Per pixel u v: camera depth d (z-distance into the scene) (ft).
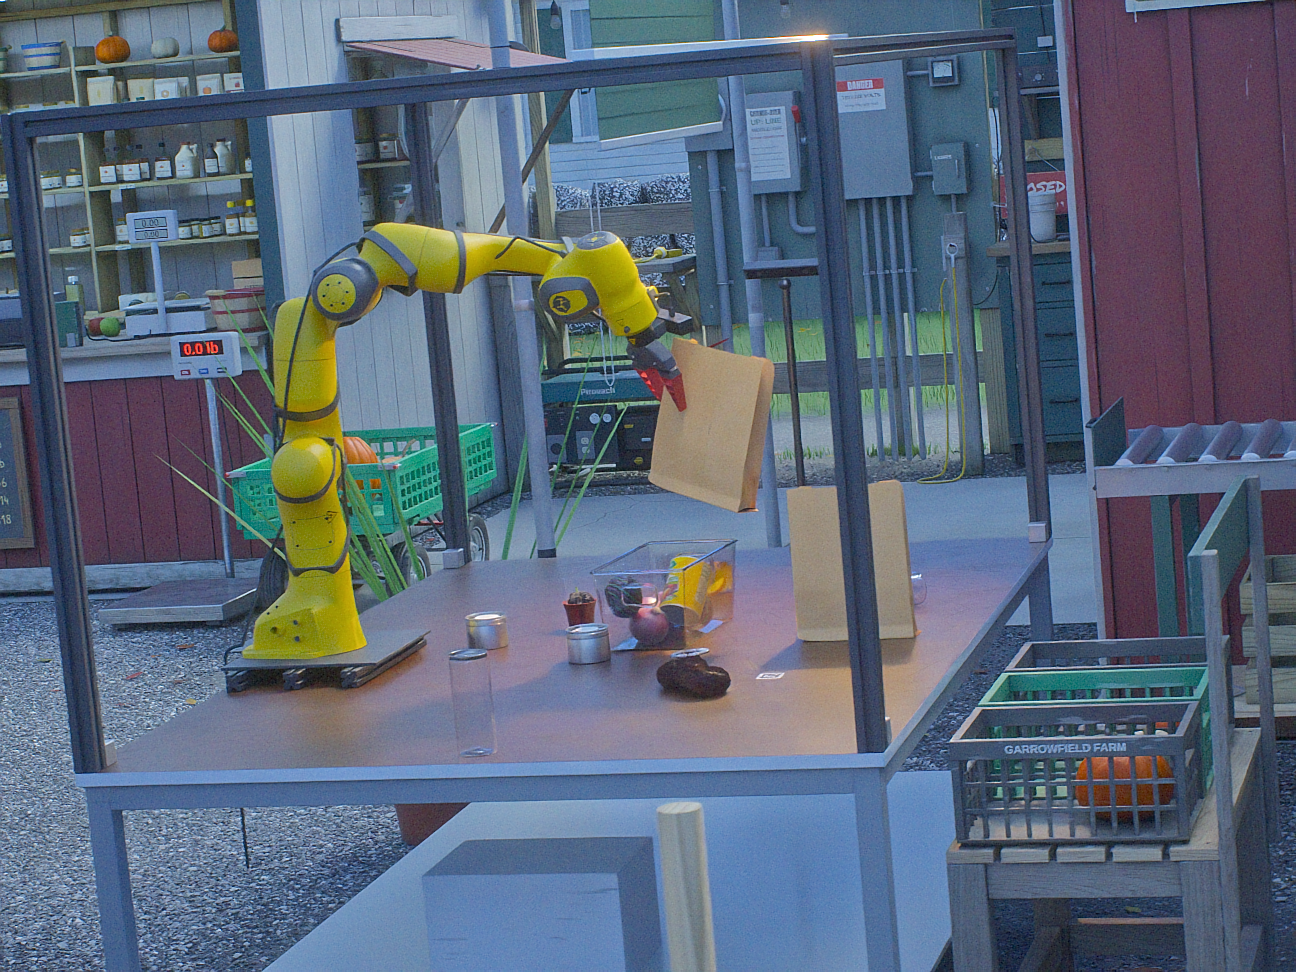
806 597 17.654
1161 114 23.756
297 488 17.644
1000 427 42.491
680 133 26.374
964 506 37.953
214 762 15.851
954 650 17.075
